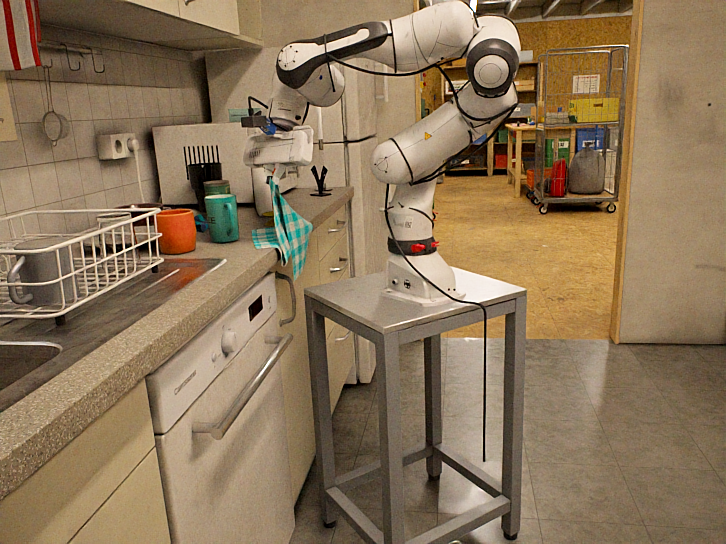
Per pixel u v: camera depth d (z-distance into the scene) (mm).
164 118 2118
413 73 1295
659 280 2921
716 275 2874
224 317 1148
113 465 804
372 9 2781
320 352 1642
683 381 2606
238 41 2096
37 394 684
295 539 1755
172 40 1985
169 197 2015
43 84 1504
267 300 1401
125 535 833
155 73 2056
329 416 1704
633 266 2922
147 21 1572
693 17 2593
